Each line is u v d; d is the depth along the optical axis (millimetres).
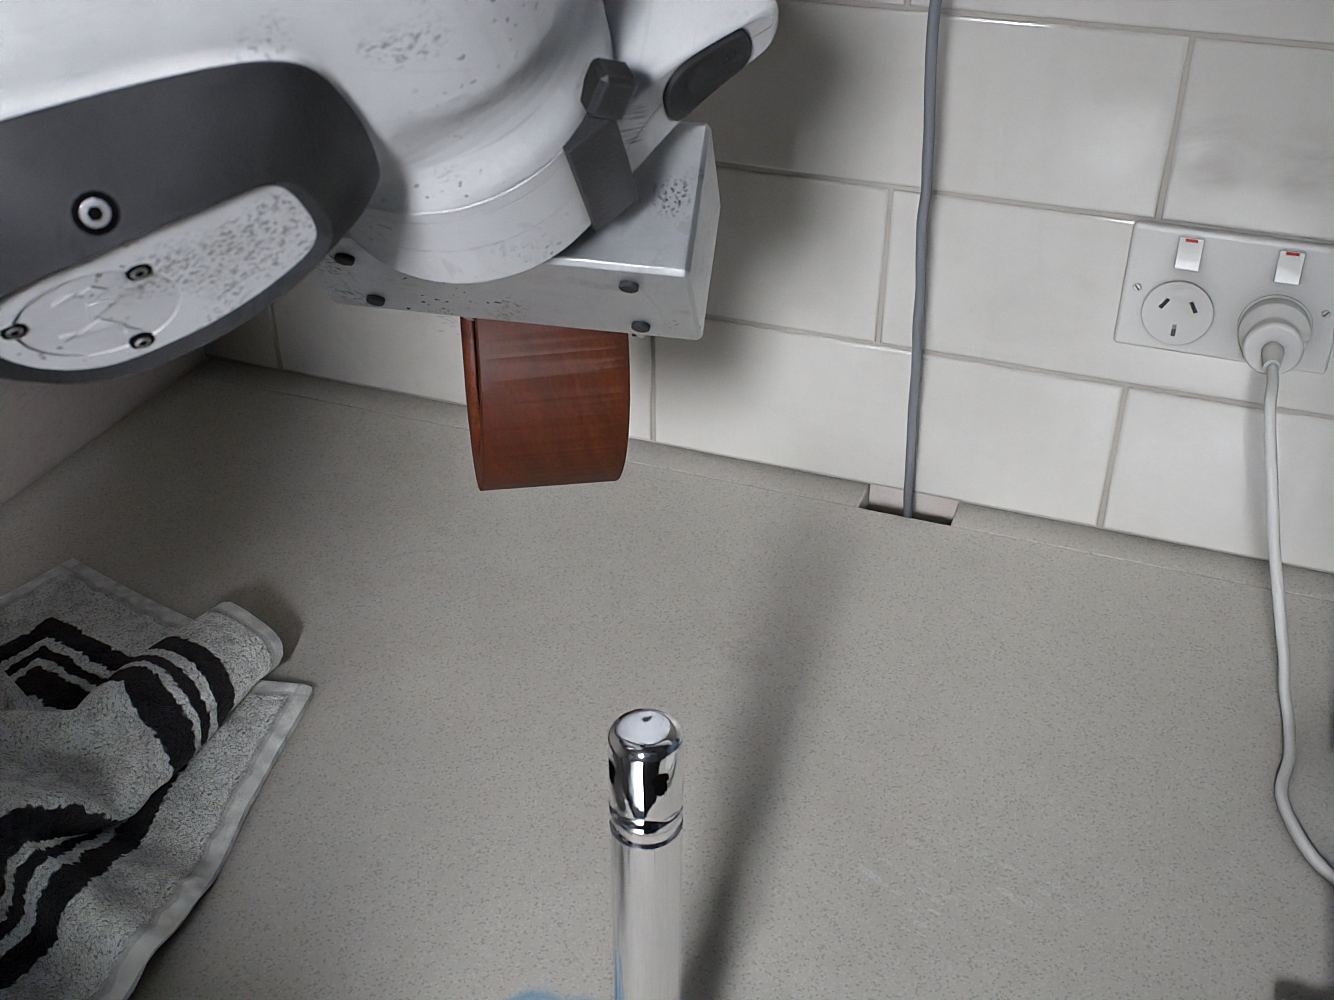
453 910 662
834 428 959
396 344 1056
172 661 752
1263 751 752
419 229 363
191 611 853
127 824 701
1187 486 889
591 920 657
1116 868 684
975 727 767
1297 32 743
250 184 279
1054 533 922
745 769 740
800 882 676
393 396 1076
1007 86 808
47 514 941
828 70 840
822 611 853
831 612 852
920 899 668
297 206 297
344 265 451
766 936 650
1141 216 818
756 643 828
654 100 382
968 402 914
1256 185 787
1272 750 752
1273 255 793
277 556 901
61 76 262
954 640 830
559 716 775
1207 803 720
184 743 725
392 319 1046
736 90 866
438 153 333
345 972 633
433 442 1019
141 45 262
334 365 1087
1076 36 782
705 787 729
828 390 946
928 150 765
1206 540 902
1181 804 719
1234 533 893
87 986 615
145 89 266
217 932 651
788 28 836
